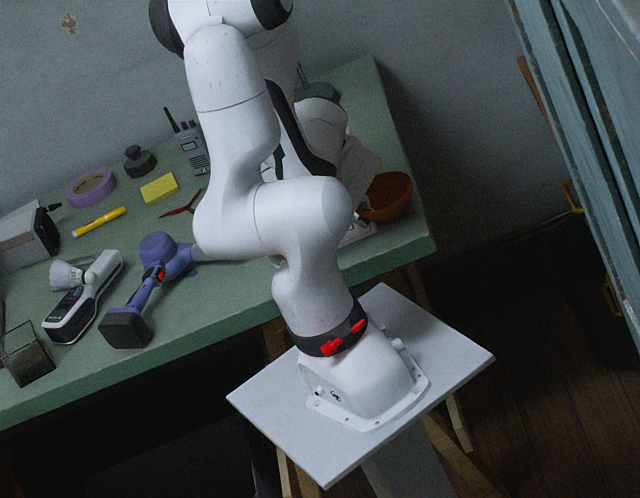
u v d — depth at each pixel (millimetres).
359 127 3195
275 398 2577
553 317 3712
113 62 3422
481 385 3623
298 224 2287
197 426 3932
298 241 2303
